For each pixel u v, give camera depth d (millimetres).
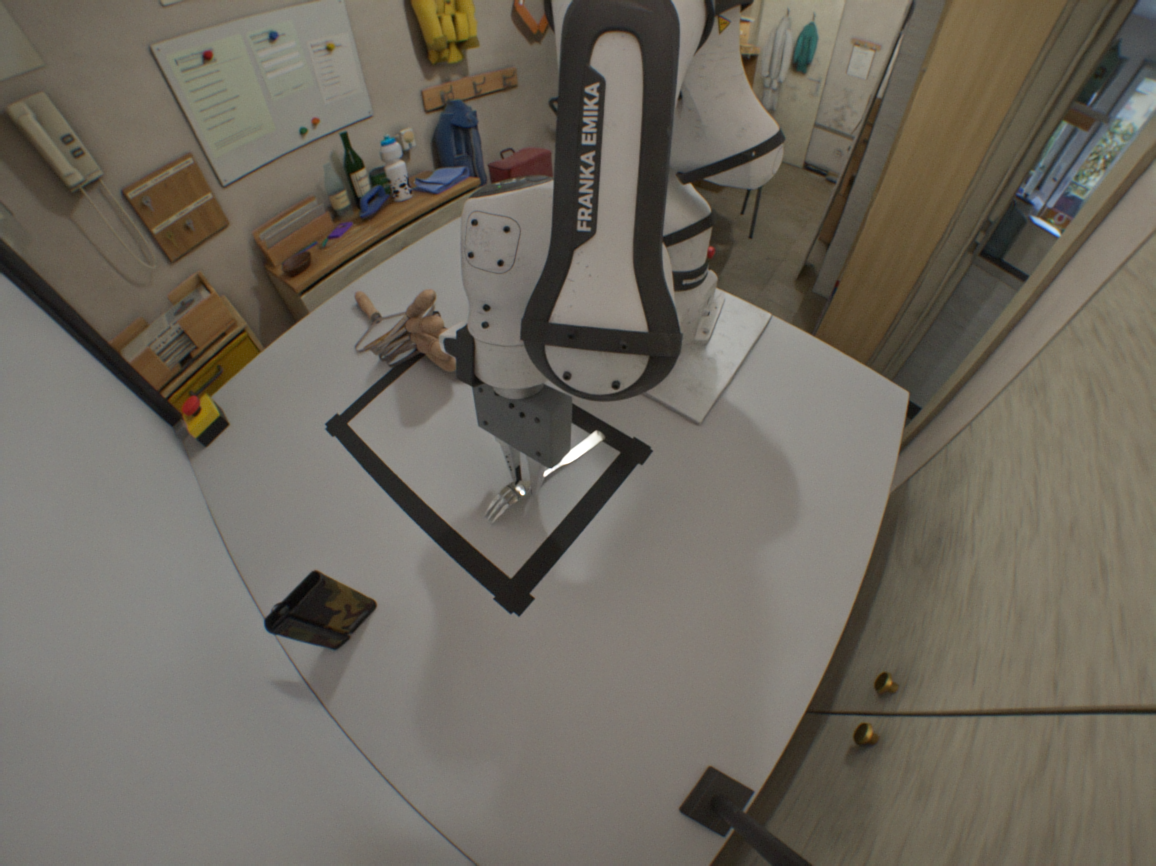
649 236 198
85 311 627
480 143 1371
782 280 2330
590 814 315
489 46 1221
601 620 441
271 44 669
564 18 146
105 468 291
